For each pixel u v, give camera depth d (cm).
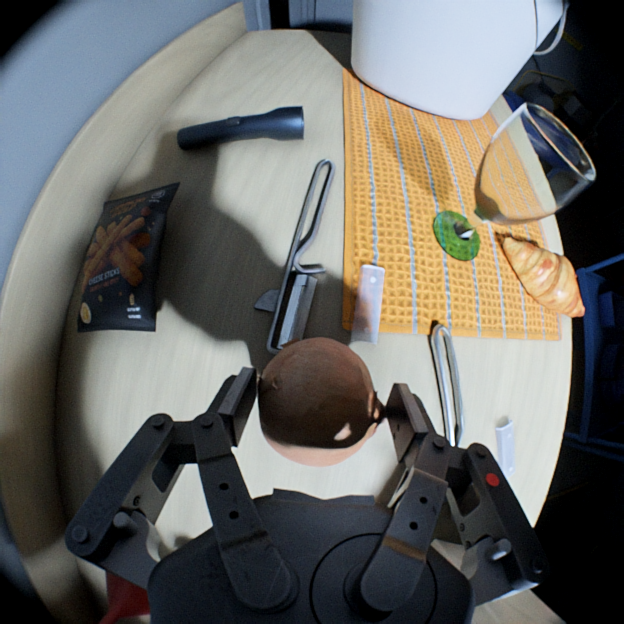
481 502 5.4
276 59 25.4
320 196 19.9
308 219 19.4
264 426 10.7
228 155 20.8
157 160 20.9
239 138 19.9
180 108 22.8
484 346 17.8
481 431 16.5
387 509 5.4
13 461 8.9
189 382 16.9
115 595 8.8
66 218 15.0
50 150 10.9
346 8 58.2
